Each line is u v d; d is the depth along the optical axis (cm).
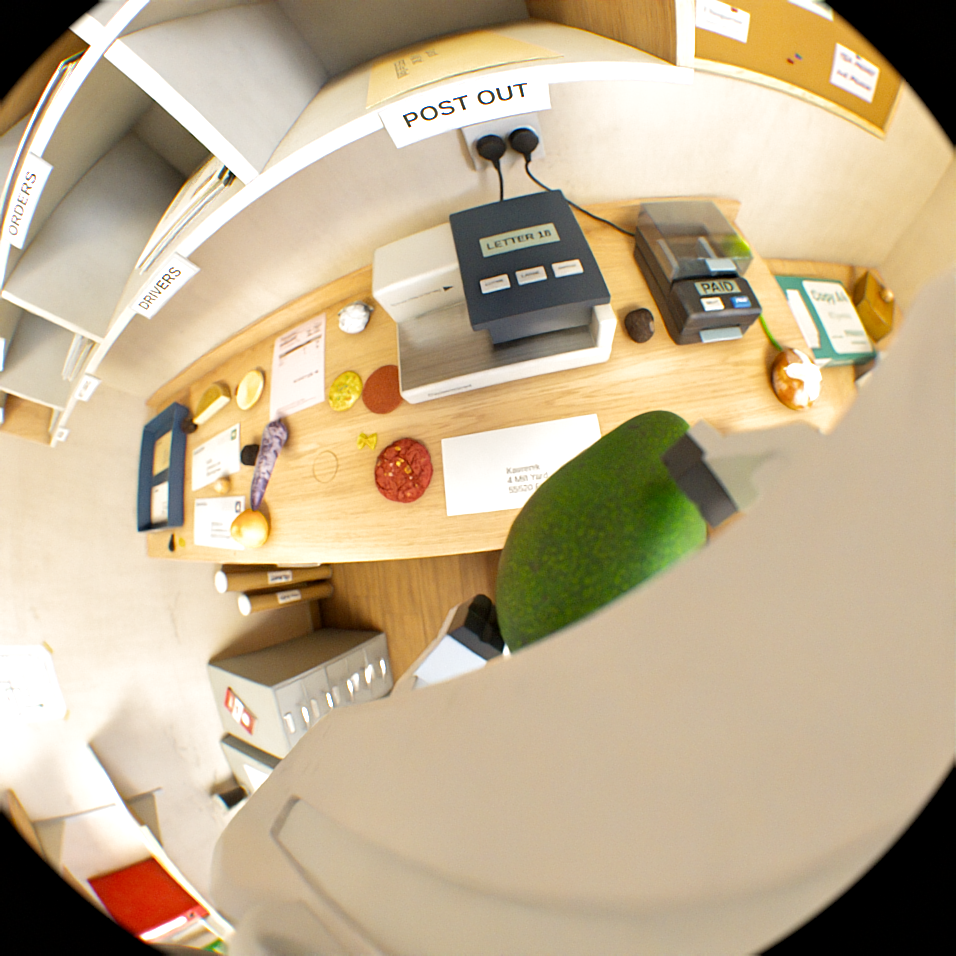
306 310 61.0
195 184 15.4
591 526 7.6
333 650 108.1
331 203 40.4
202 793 48.0
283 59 10.9
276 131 12.6
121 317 17.2
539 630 7.4
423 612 131.8
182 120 6.4
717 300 31.2
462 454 46.6
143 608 64.2
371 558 47.8
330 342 59.0
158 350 60.6
